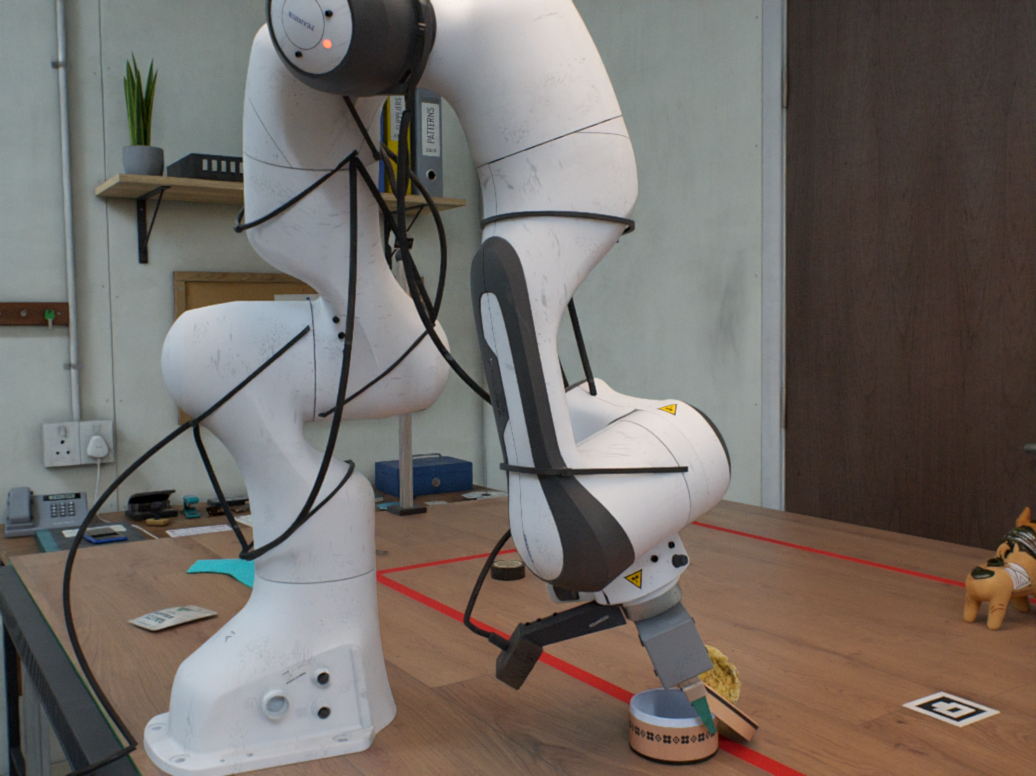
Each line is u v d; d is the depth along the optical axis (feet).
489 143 2.176
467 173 10.898
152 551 5.333
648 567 2.608
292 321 2.799
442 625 3.930
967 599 3.887
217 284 9.367
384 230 10.355
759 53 7.530
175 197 8.934
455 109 2.251
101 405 8.874
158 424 9.160
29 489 8.316
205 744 2.667
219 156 8.376
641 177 8.720
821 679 3.278
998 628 3.803
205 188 8.402
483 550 5.258
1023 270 5.952
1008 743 2.760
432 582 4.603
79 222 8.706
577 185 2.145
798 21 7.274
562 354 9.821
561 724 2.931
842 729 2.870
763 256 7.586
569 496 2.177
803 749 2.738
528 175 2.149
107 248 8.845
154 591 4.504
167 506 8.750
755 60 7.566
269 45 2.417
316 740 2.760
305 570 2.808
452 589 4.474
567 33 2.128
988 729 2.857
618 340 9.084
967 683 3.225
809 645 3.628
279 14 2.110
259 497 2.836
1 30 8.303
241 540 2.996
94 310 8.807
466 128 2.236
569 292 2.192
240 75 9.446
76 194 8.683
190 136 9.209
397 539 5.563
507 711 3.036
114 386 8.932
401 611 4.133
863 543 5.314
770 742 2.786
